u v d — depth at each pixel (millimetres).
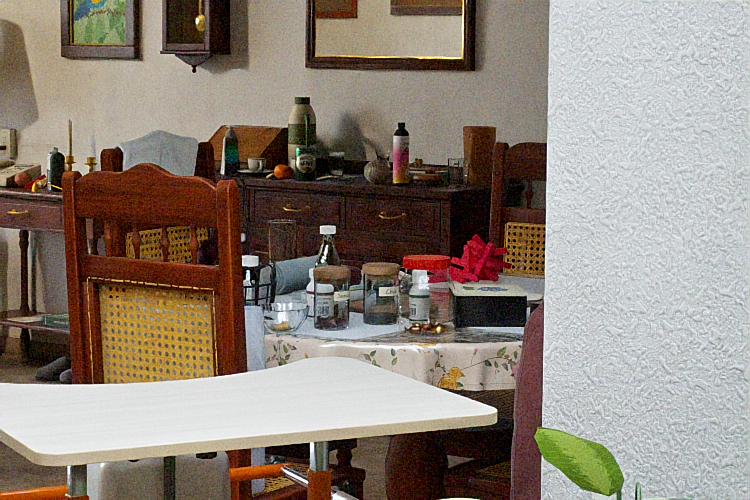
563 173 2907
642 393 2855
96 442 2620
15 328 8189
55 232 7410
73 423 2744
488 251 4610
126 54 7618
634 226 2840
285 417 2801
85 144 7844
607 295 2877
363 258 6483
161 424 2743
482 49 6631
